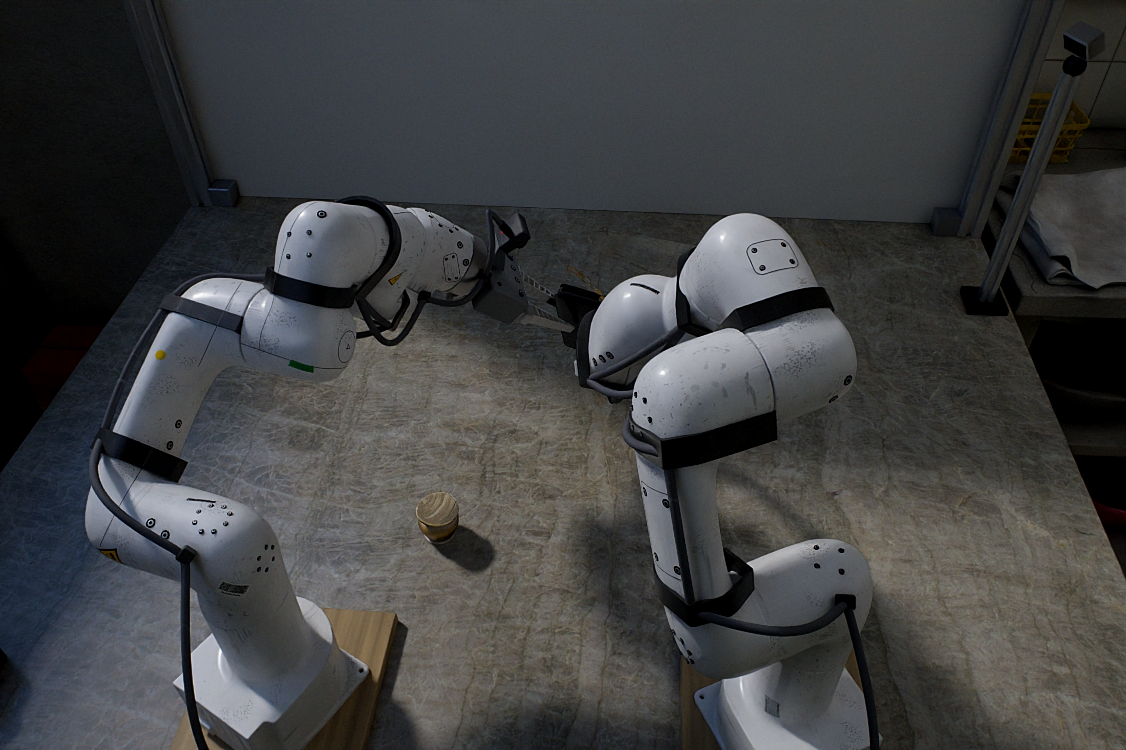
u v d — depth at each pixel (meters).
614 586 1.061
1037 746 0.918
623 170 1.584
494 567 1.082
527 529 1.122
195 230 1.608
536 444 1.226
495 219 1.031
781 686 0.803
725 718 0.878
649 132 1.531
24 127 2.138
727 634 0.679
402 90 1.518
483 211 1.645
